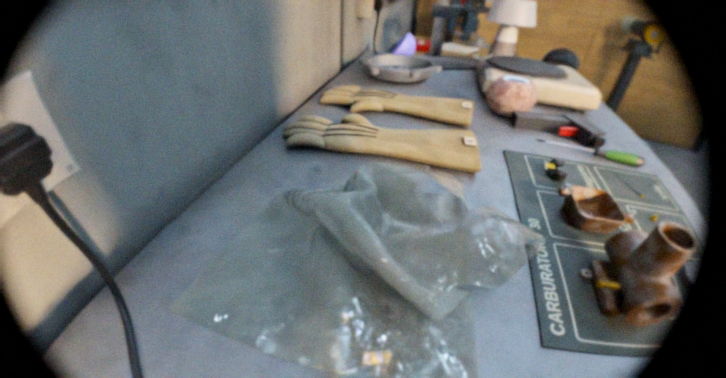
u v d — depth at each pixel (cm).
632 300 22.1
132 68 27.2
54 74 20.3
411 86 77.3
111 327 24.0
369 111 63.2
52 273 23.1
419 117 61.1
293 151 49.1
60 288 24.0
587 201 37.7
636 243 25.5
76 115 23.1
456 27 242.2
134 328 24.1
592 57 225.8
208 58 36.9
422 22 246.7
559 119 55.6
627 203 38.8
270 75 52.5
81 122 23.6
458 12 106.7
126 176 29.4
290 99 62.2
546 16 217.6
